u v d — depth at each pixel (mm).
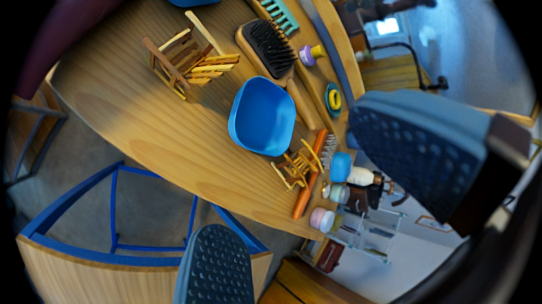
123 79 91
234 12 152
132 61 92
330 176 433
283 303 1414
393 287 1151
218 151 187
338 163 405
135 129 114
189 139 158
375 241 1678
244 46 168
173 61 103
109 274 89
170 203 826
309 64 236
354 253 1771
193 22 87
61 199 99
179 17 108
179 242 883
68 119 286
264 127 226
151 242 736
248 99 197
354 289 1456
